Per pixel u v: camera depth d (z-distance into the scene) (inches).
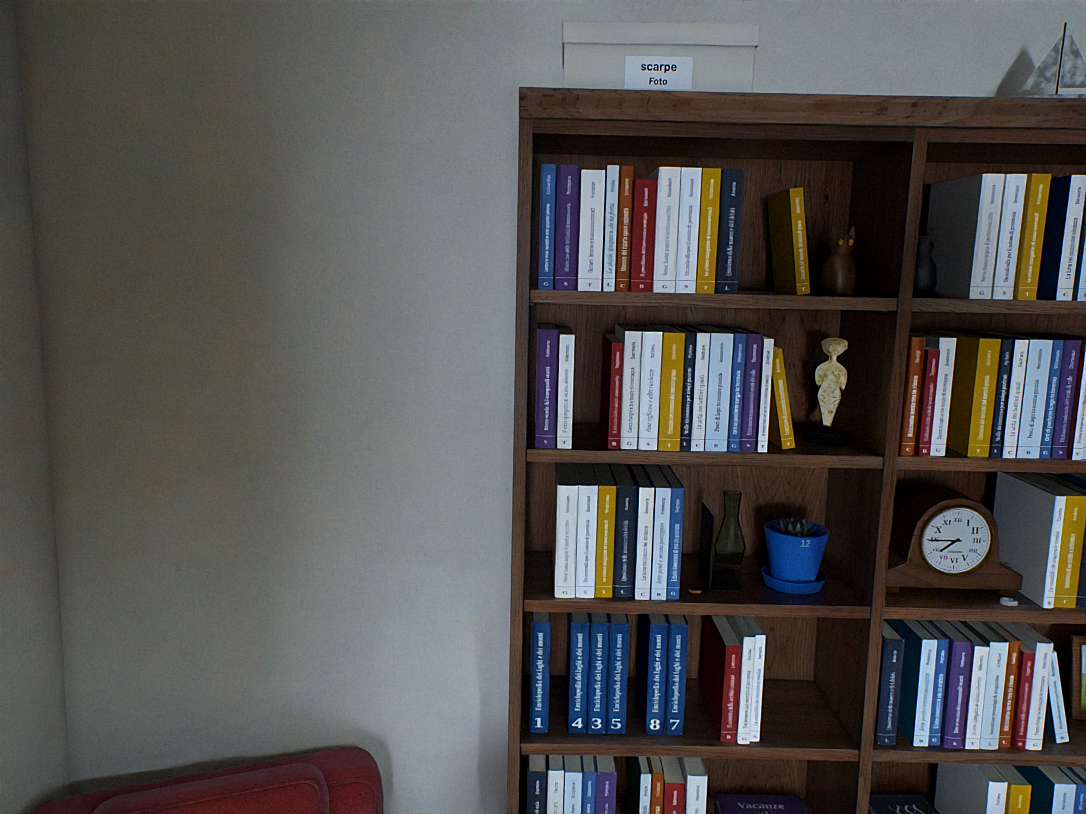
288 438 72.54
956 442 63.88
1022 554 66.70
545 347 60.37
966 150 61.61
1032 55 68.58
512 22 67.57
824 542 65.08
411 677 76.10
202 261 70.12
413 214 69.77
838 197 69.10
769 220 65.92
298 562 74.27
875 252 63.72
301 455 72.79
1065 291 60.59
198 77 67.89
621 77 58.47
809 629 74.89
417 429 72.58
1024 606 64.14
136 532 73.63
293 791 65.98
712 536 64.69
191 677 75.77
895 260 60.18
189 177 69.07
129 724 76.37
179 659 75.49
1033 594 65.21
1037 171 69.03
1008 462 61.57
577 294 59.23
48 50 67.45
